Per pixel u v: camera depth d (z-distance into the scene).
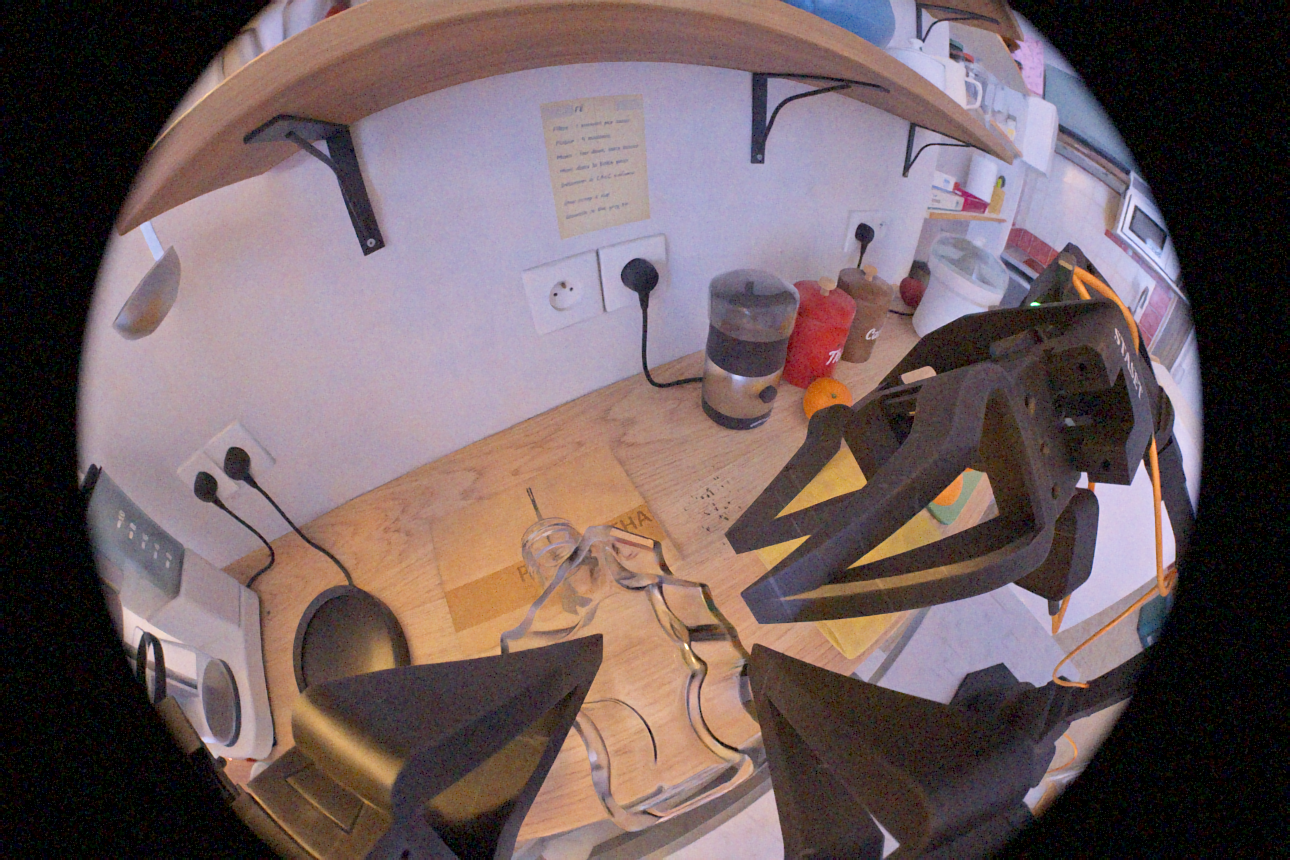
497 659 0.059
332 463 0.359
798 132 0.357
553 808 0.186
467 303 0.341
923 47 0.261
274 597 0.294
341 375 0.306
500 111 0.224
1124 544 0.292
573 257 0.357
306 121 0.087
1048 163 0.560
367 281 0.266
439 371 0.374
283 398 0.274
